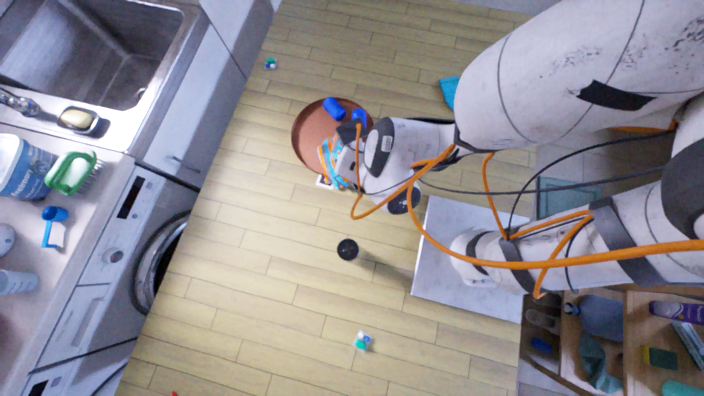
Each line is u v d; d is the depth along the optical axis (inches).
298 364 27.42
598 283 12.89
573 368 47.37
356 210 31.59
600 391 46.44
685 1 4.99
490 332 28.10
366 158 18.58
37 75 33.48
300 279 29.59
